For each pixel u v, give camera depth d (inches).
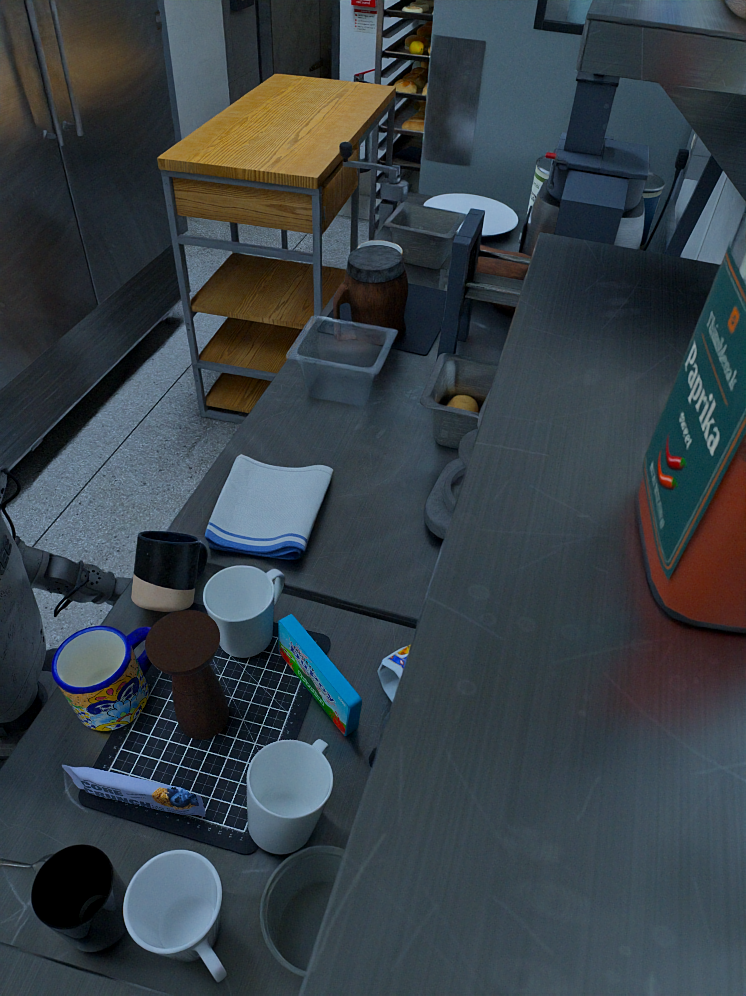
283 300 97.49
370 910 7.96
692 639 10.85
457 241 47.80
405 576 41.15
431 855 8.42
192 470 99.49
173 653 28.91
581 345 16.81
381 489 46.28
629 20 18.84
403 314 57.69
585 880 8.28
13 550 34.43
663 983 7.52
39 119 77.84
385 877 8.22
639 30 18.92
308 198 81.12
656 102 75.57
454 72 79.53
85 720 32.82
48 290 86.51
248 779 27.85
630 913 8.03
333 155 82.96
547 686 10.16
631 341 17.05
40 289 85.07
